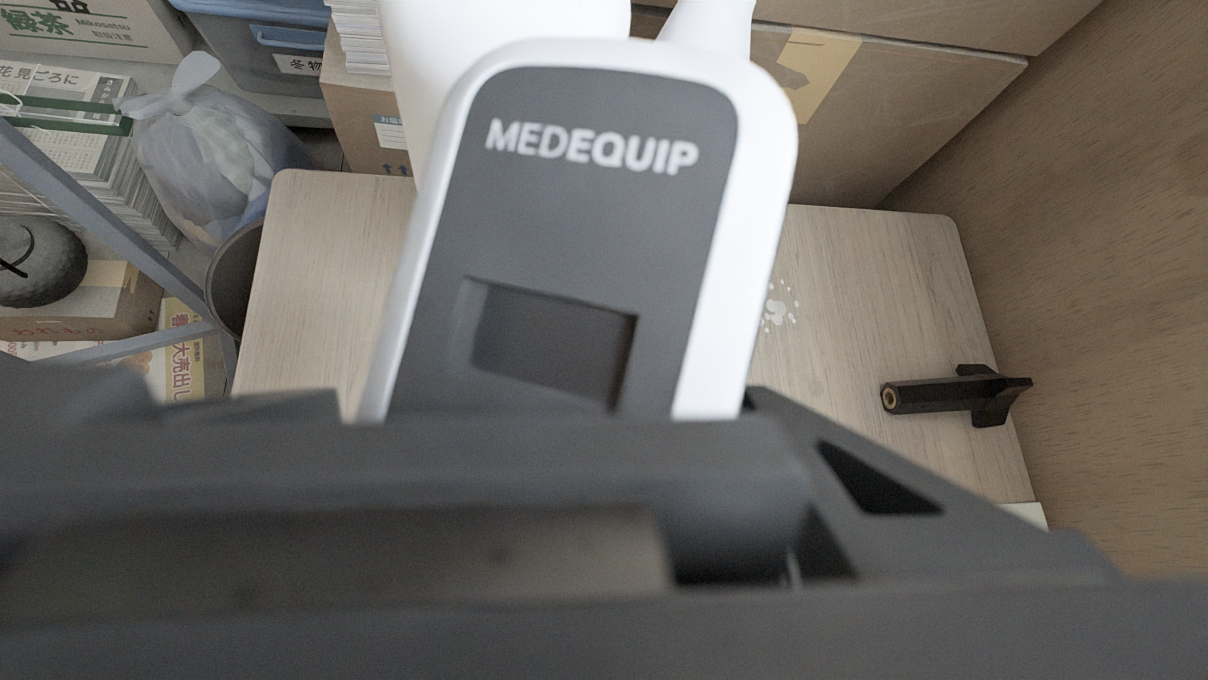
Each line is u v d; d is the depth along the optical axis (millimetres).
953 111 438
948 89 416
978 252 481
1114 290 373
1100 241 383
